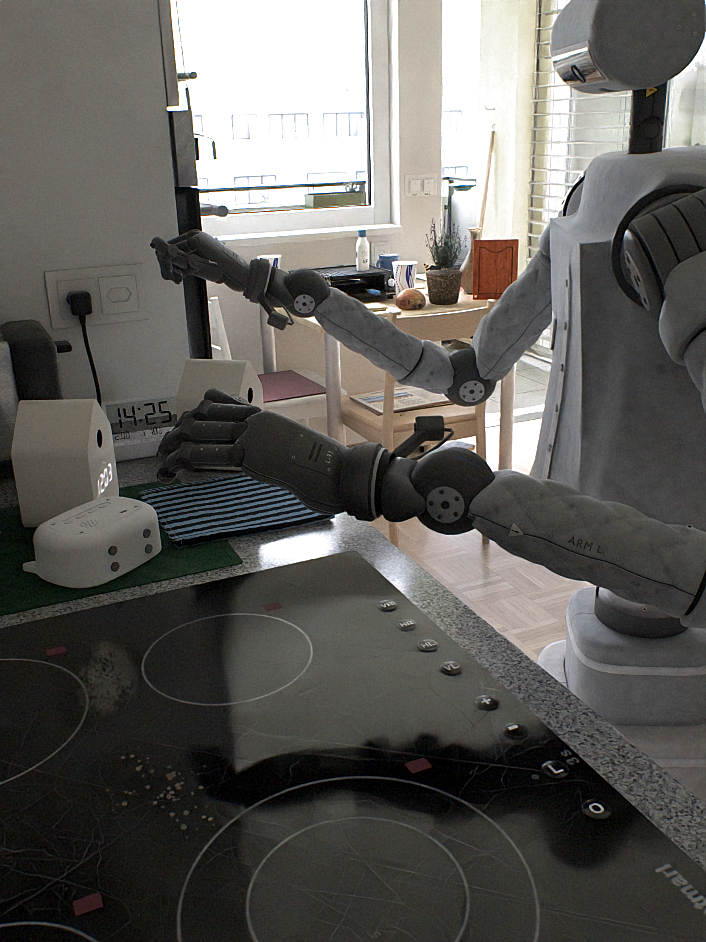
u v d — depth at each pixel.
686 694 1.201
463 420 2.982
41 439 1.035
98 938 0.521
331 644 0.810
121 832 0.599
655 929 0.517
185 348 1.471
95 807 0.622
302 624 0.844
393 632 0.826
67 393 1.415
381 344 1.398
